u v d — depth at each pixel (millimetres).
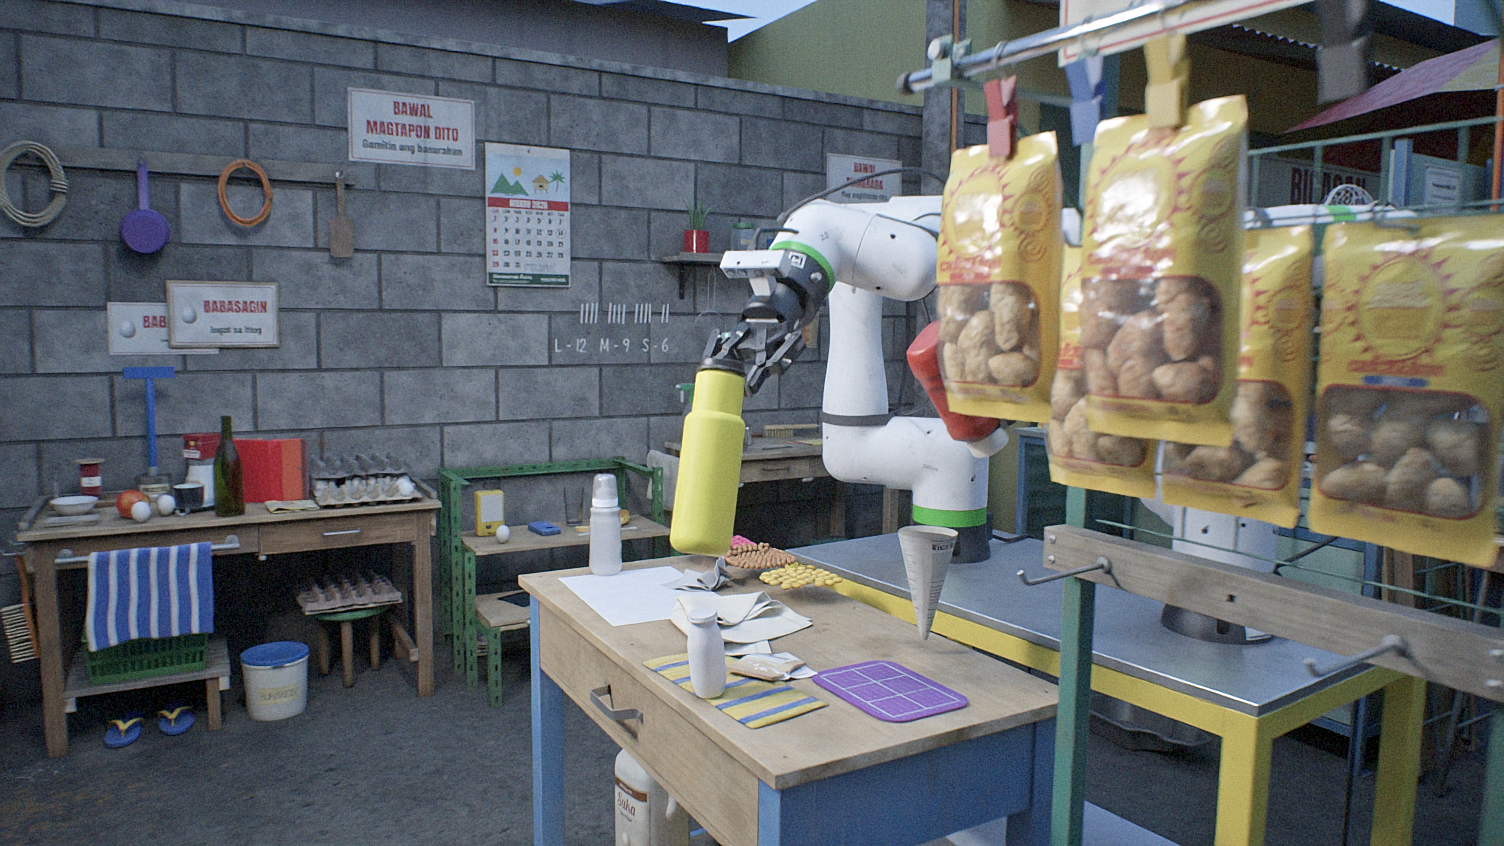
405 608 3456
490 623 3030
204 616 2712
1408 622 739
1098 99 779
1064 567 1035
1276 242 801
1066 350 958
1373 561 2569
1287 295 778
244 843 2236
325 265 3316
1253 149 5747
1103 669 1322
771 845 1051
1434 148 5048
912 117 4466
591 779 2586
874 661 1335
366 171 3352
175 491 2856
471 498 3632
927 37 4294
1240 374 800
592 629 1466
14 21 2831
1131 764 2703
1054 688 1251
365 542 2990
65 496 2971
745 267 1284
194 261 3122
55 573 2607
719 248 4044
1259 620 846
